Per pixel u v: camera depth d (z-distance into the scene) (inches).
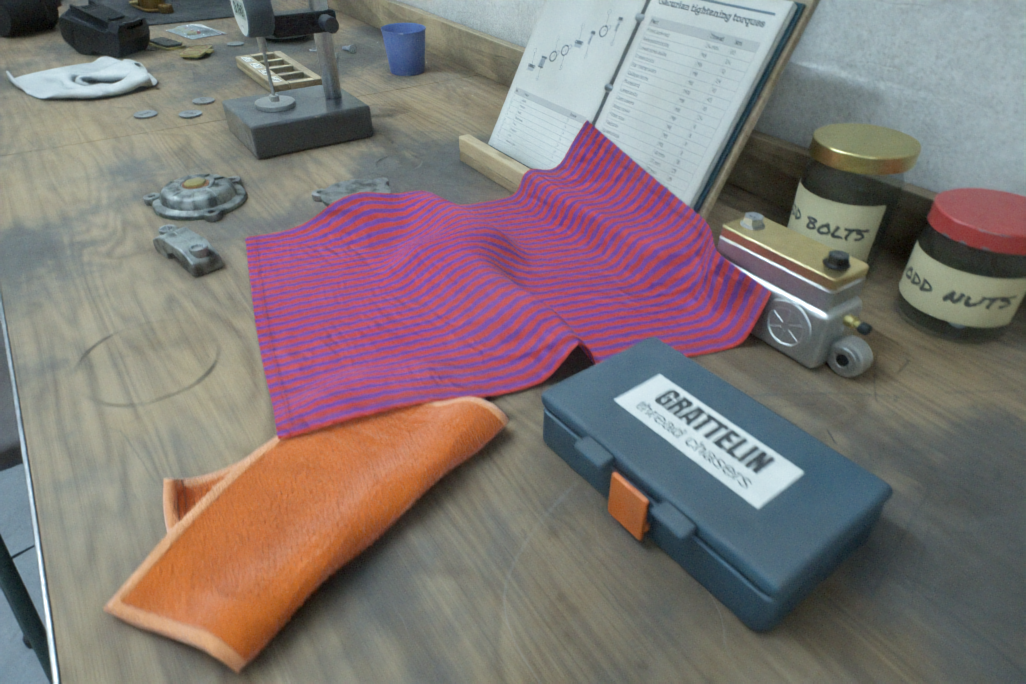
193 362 19.55
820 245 19.24
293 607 12.74
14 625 51.20
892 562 14.27
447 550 14.41
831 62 25.18
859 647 12.78
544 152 28.84
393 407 17.17
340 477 15.53
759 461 14.27
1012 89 20.94
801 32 21.67
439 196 26.30
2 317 21.39
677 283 22.40
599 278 23.34
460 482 15.93
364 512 14.14
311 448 16.25
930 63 22.52
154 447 16.83
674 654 12.62
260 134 31.26
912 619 13.25
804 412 17.96
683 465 14.18
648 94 24.98
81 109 37.24
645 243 23.00
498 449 16.80
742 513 13.18
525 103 30.00
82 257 24.36
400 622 13.09
